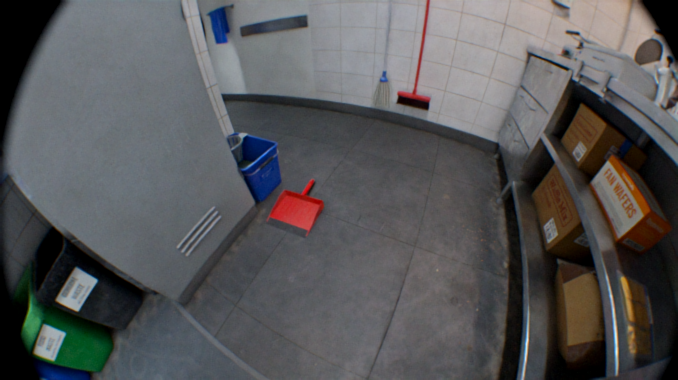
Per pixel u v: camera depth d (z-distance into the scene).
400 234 0.967
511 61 0.954
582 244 0.535
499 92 1.146
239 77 1.990
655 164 0.309
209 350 0.585
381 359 0.612
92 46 0.152
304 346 0.639
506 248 0.897
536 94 0.785
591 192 0.437
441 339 0.647
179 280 0.624
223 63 1.901
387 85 1.447
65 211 0.209
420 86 1.400
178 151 0.511
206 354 0.572
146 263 0.478
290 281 0.808
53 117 0.130
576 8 0.445
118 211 0.364
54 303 0.214
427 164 1.334
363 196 1.130
